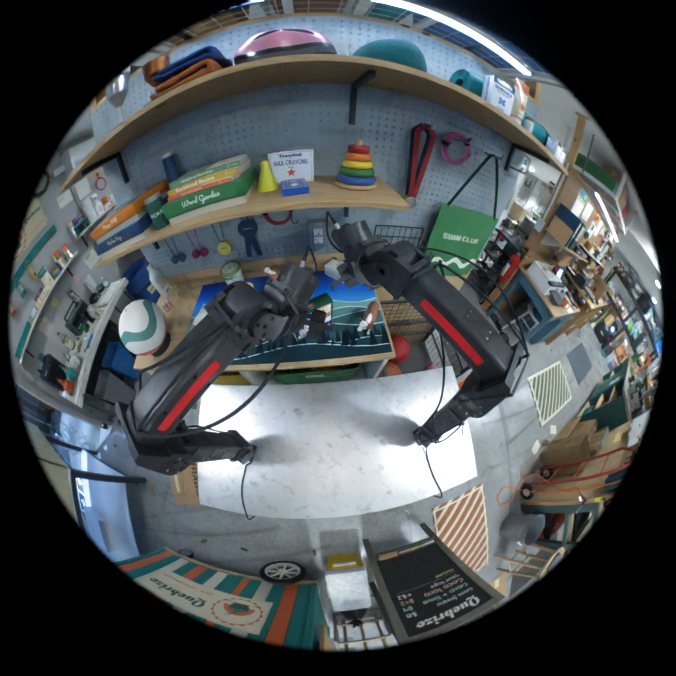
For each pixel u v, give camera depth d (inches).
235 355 8.74
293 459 18.96
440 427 14.56
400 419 21.99
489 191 21.94
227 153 15.89
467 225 26.35
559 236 30.27
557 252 43.53
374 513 35.06
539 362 59.49
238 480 16.61
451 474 17.21
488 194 22.46
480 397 8.53
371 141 17.42
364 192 17.01
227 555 22.13
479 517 28.73
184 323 25.58
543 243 39.19
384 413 22.48
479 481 36.71
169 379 6.31
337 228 15.25
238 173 13.40
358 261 12.19
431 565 15.03
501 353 7.76
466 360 9.21
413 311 49.61
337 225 15.15
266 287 10.75
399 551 22.36
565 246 29.21
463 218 25.13
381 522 33.24
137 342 16.65
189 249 25.92
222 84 6.02
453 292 9.44
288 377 32.67
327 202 15.36
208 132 12.68
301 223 26.78
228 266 27.46
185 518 26.58
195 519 27.50
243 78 6.16
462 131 14.50
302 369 39.21
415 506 35.35
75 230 20.40
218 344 7.48
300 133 15.89
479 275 77.27
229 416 6.34
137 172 12.18
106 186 30.54
